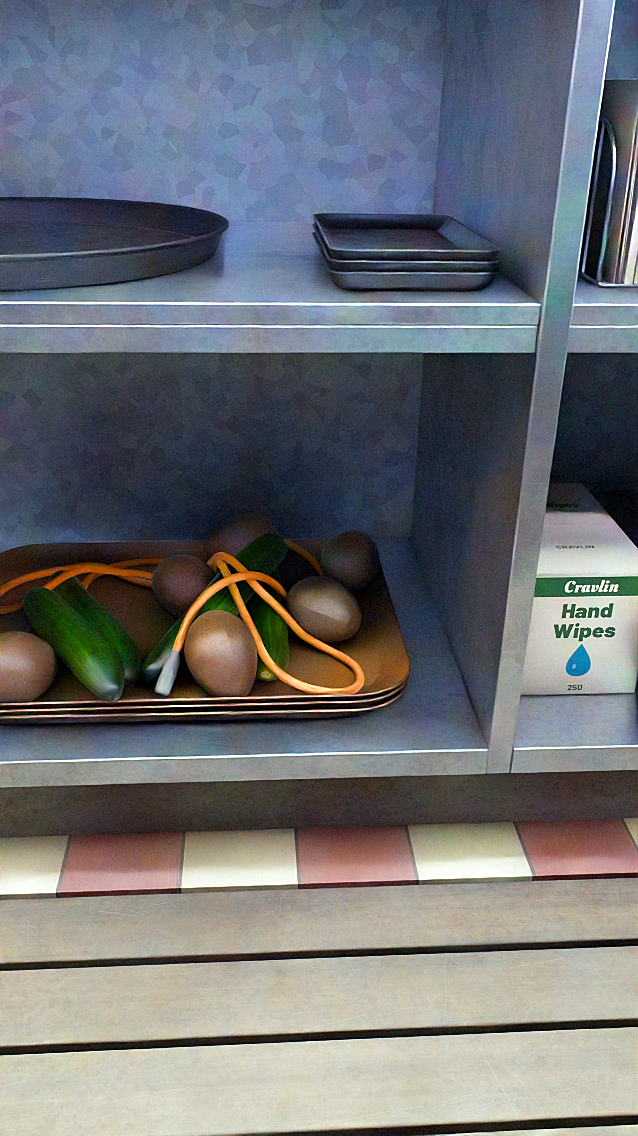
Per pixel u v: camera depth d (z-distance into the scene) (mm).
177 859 829
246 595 862
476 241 691
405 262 628
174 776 762
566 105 564
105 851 837
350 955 750
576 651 821
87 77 896
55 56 887
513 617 716
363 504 1109
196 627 782
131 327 606
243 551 886
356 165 945
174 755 757
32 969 735
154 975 722
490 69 737
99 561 1022
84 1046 673
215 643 768
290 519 1111
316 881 809
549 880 822
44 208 901
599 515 894
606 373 1056
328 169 945
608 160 660
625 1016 697
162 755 757
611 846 852
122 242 795
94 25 878
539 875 819
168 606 889
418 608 977
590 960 741
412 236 759
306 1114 626
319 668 841
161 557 1029
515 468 682
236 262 741
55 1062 657
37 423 1041
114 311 601
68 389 1027
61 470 1067
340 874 816
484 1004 704
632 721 808
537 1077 653
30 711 763
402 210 966
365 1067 657
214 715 779
